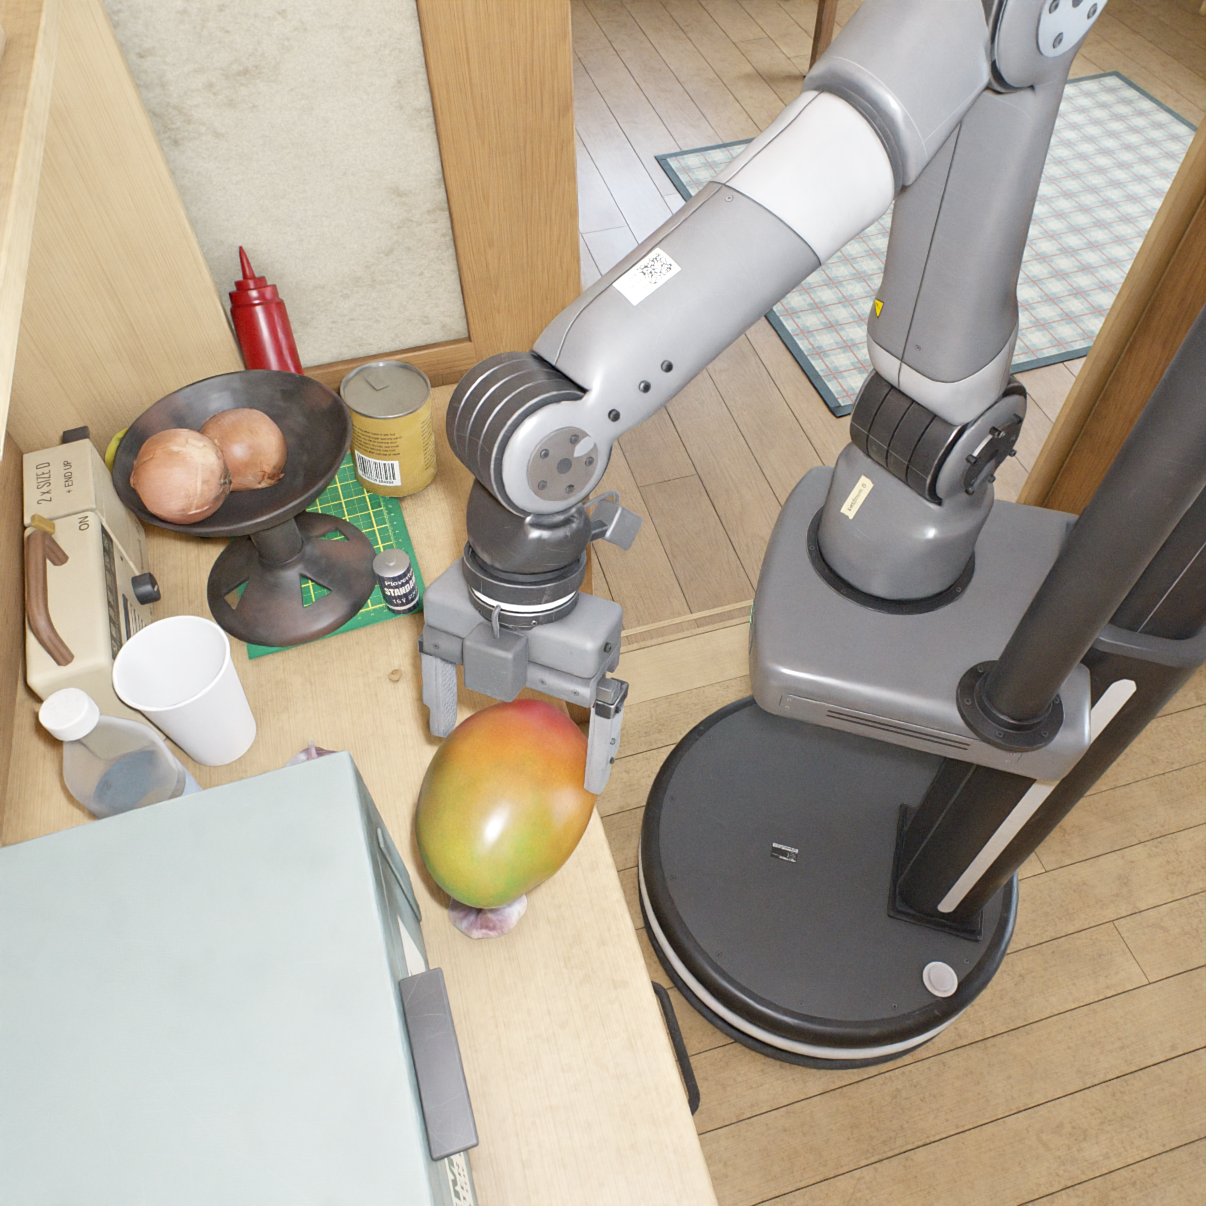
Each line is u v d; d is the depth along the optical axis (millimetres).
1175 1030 1536
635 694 1931
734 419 2420
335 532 979
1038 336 2595
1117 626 829
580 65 3616
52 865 546
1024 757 833
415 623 913
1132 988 1576
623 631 2025
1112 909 1655
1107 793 1787
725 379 2513
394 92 886
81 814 798
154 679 790
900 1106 1476
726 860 1453
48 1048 487
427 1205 444
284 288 1007
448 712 626
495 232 1012
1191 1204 1394
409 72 877
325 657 890
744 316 479
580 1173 637
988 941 1375
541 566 497
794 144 465
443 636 560
